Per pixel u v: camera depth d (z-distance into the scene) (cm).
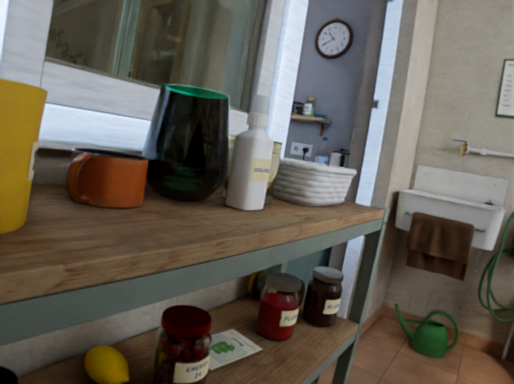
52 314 18.8
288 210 51.0
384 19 168.0
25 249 19.7
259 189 46.2
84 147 40.7
